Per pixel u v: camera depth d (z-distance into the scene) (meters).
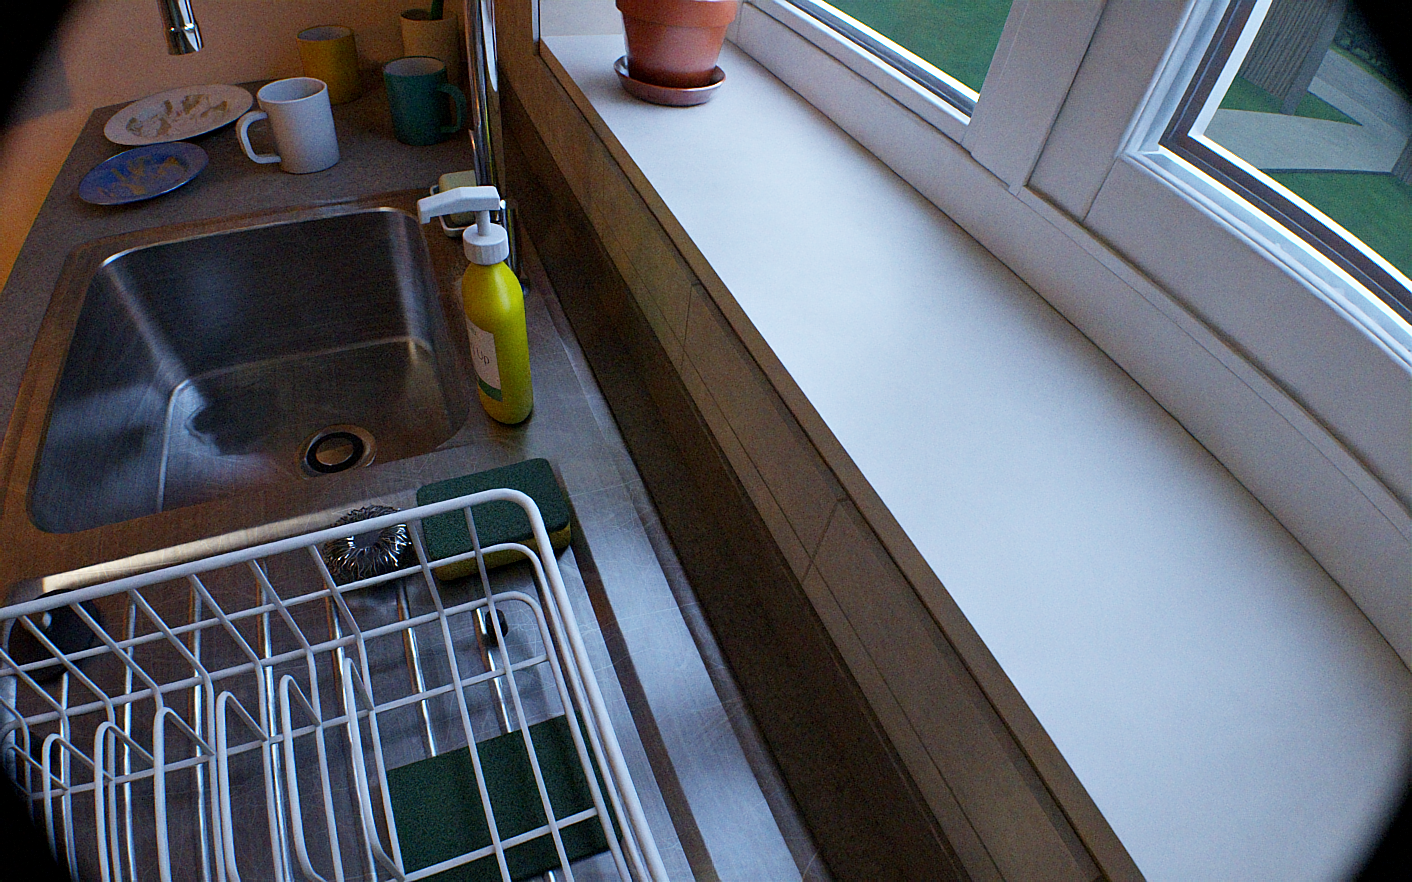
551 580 0.331
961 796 0.308
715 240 0.473
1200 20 0.342
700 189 0.521
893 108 0.567
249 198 0.745
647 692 0.419
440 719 0.397
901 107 0.562
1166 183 0.377
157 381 0.730
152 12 0.837
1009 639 0.286
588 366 0.613
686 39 0.577
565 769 0.378
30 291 0.597
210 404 0.758
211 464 0.702
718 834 0.368
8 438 0.472
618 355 0.634
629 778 0.274
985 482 0.347
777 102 0.668
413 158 0.845
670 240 0.505
